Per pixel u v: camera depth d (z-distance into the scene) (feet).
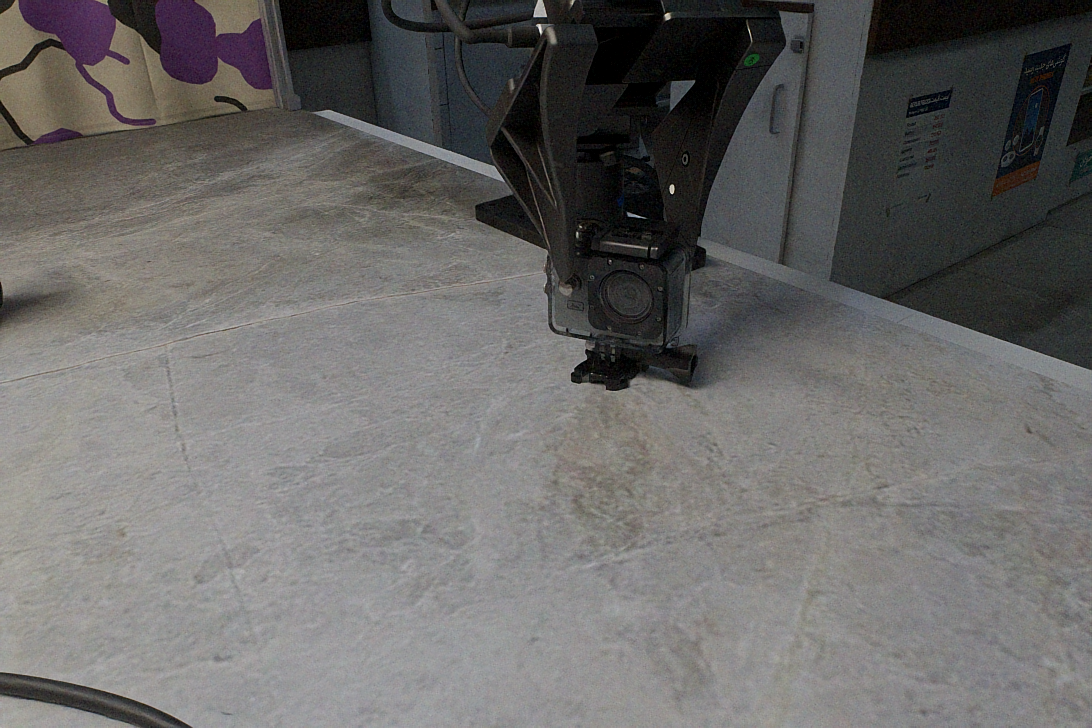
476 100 2.146
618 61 1.312
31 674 0.938
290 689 0.913
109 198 2.493
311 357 1.586
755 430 1.338
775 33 1.216
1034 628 0.967
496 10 10.295
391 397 1.451
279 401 1.446
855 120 6.491
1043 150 8.897
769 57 1.241
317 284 1.892
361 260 2.015
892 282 7.876
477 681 0.917
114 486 1.242
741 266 1.960
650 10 1.181
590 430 1.348
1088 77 9.778
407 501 1.197
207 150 2.967
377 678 0.923
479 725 0.868
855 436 1.317
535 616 0.999
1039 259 8.668
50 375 1.544
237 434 1.358
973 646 0.946
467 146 10.771
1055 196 9.918
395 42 5.556
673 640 0.962
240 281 1.916
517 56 10.734
